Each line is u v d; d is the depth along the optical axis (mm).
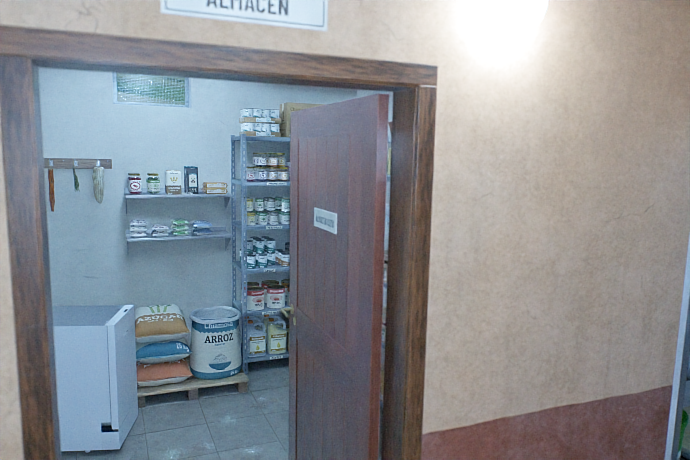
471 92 1760
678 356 2407
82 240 4456
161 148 4588
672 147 2142
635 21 1980
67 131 4306
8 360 1361
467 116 1767
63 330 3272
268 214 4697
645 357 2253
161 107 4543
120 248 4575
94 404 3357
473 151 1795
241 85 4765
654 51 2036
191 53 1411
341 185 2158
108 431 3524
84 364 3315
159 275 4726
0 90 1265
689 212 2231
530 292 1971
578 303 2068
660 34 2035
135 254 4627
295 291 2767
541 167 1911
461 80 1740
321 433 2491
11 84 1272
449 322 1854
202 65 1425
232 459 3378
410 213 1741
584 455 2195
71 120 4306
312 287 2536
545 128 1893
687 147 2174
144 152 4542
